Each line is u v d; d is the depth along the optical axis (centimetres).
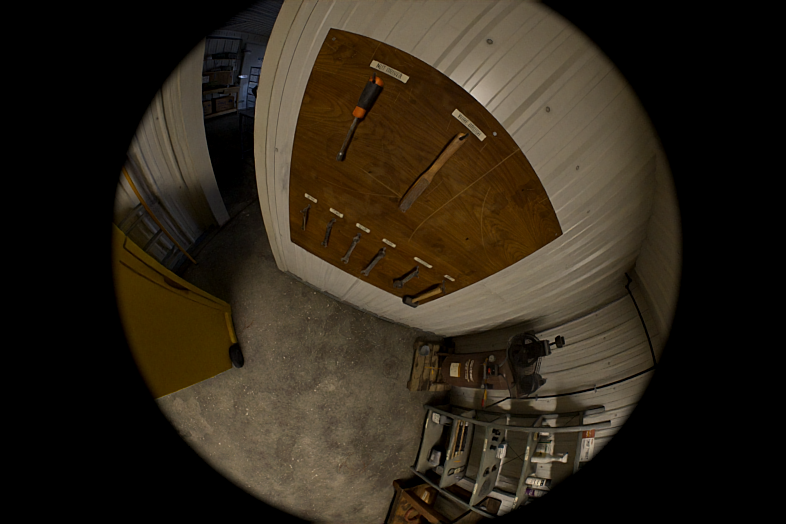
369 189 43.9
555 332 82.0
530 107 17.2
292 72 18.5
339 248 70.5
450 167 34.0
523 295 74.3
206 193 63.1
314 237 68.3
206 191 62.3
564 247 43.3
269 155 39.0
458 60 15.2
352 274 87.9
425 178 34.4
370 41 12.8
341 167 39.4
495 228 44.1
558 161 24.0
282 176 47.7
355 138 32.4
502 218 40.6
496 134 24.4
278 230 77.2
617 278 39.0
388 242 60.2
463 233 49.0
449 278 70.7
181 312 22.1
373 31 11.7
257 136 32.1
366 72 19.1
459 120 24.7
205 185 58.6
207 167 52.5
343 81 20.7
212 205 75.7
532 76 11.7
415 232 53.4
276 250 94.5
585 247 38.1
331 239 66.5
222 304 65.4
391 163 36.5
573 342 60.8
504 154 27.2
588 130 12.6
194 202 56.0
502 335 133.6
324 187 45.7
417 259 64.5
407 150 33.1
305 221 60.7
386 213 49.7
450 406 118.3
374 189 43.6
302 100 23.8
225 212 97.5
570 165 21.7
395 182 40.6
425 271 70.1
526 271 60.6
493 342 137.2
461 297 91.5
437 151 31.7
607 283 44.8
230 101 127.0
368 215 51.8
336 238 65.2
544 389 58.2
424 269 69.1
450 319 128.8
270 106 24.8
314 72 18.1
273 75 16.7
